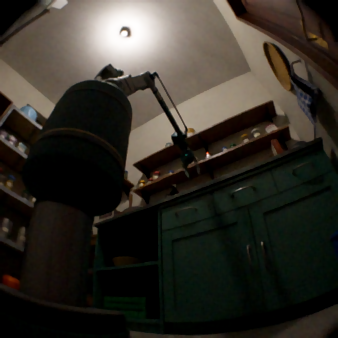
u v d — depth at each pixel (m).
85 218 0.417
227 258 0.938
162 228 1.249
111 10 1.615
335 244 0.456
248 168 1.080
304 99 0.778
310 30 0.550
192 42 2.066
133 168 2.698
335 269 0.587
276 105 1.865
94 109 0.486
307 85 0.774
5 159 1.659
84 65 2.200
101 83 0.563
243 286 0.817
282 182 0.949
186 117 2.605
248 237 0.924
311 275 0.651
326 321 0.353
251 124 1.911
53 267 0.305
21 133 1.930
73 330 0.216
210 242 1.036
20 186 1.830
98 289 1.344
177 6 1.646
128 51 2.128
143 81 1.115
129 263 1.417
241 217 0.998
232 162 1.860
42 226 0.341
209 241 1.042
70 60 2.092
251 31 1.206
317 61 0.578
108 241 1.656
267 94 2.007
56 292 0.281
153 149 2.654
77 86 0.541
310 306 0.606
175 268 1.068
